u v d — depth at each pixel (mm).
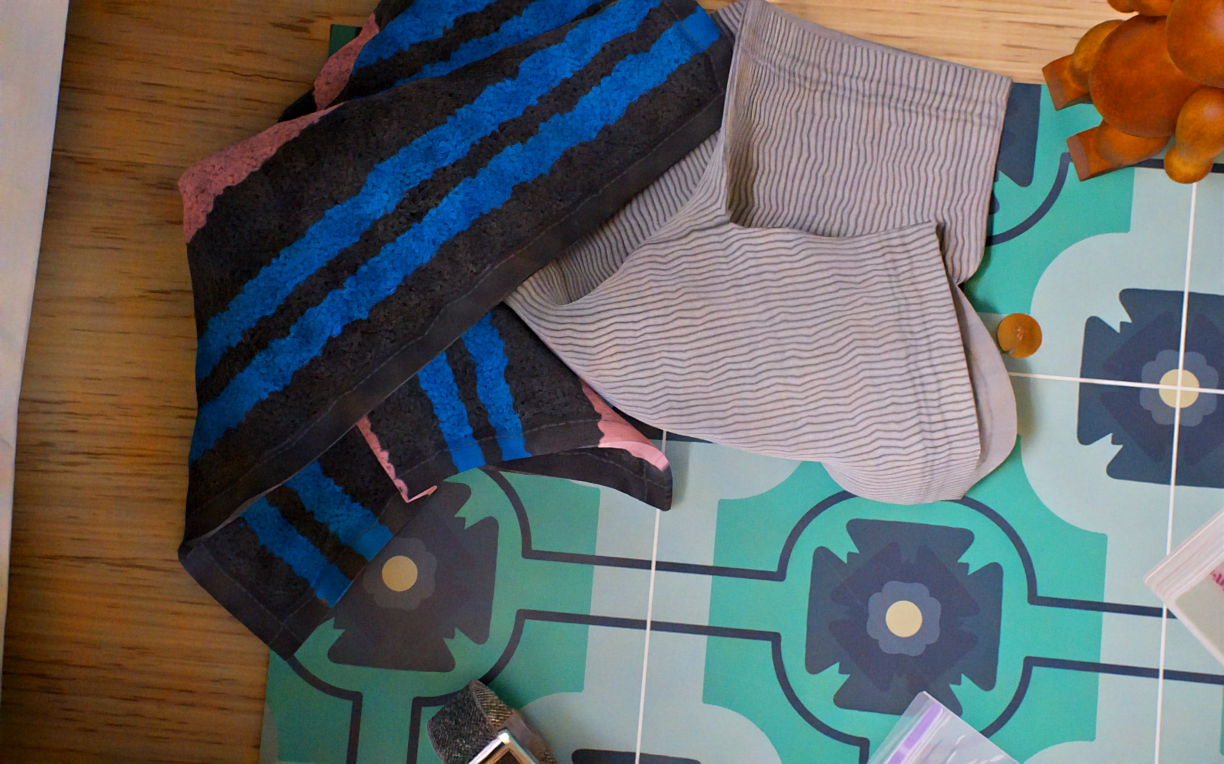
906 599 468
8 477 429
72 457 471
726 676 466
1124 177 474
